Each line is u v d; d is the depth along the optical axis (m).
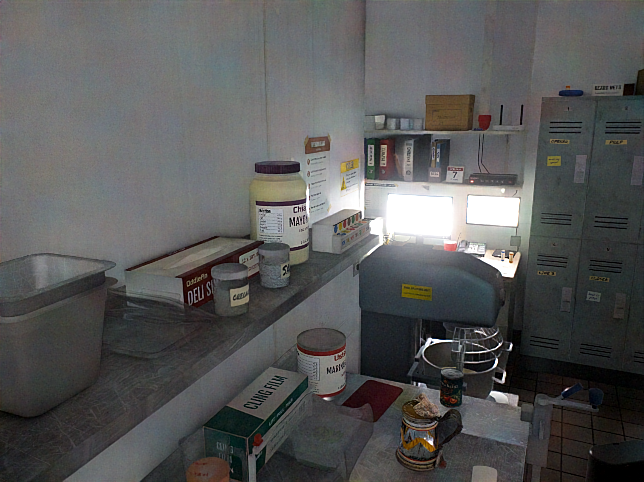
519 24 3.682
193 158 1.287
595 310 3.512
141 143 1.125
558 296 3.583
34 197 0.910
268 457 1.412
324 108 1.954
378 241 1.670
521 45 3.705
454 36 3.861
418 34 3.955
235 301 1.023
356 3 2.146
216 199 1.388
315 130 1.900
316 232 1.472
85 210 1.009
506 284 3.486
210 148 1.345
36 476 0.599
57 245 0.960
